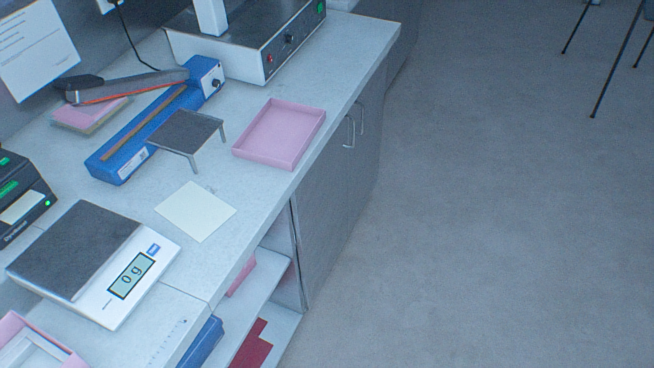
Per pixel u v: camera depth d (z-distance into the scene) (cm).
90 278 79.1
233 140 111.0
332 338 167.5
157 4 145.8
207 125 105.5
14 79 110.8
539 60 288.4
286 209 116.9
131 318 79.7
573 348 162.8
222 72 122.7
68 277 79.3
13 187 86.8
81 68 127.1
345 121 134.8
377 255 191.6
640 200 208.5
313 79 127.7
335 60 134.0
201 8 114.5
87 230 86.2
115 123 116.5
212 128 104.7
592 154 229.7
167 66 134.0
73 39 122.2
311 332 169.2
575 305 174.1
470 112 254.7
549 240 194.7
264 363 148.8
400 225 202.1
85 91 87.7
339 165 142.3
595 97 261.2
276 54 125.0
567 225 199.9
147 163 106.2
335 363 161.2
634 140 235.9
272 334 155.5
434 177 221.5
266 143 109.5
